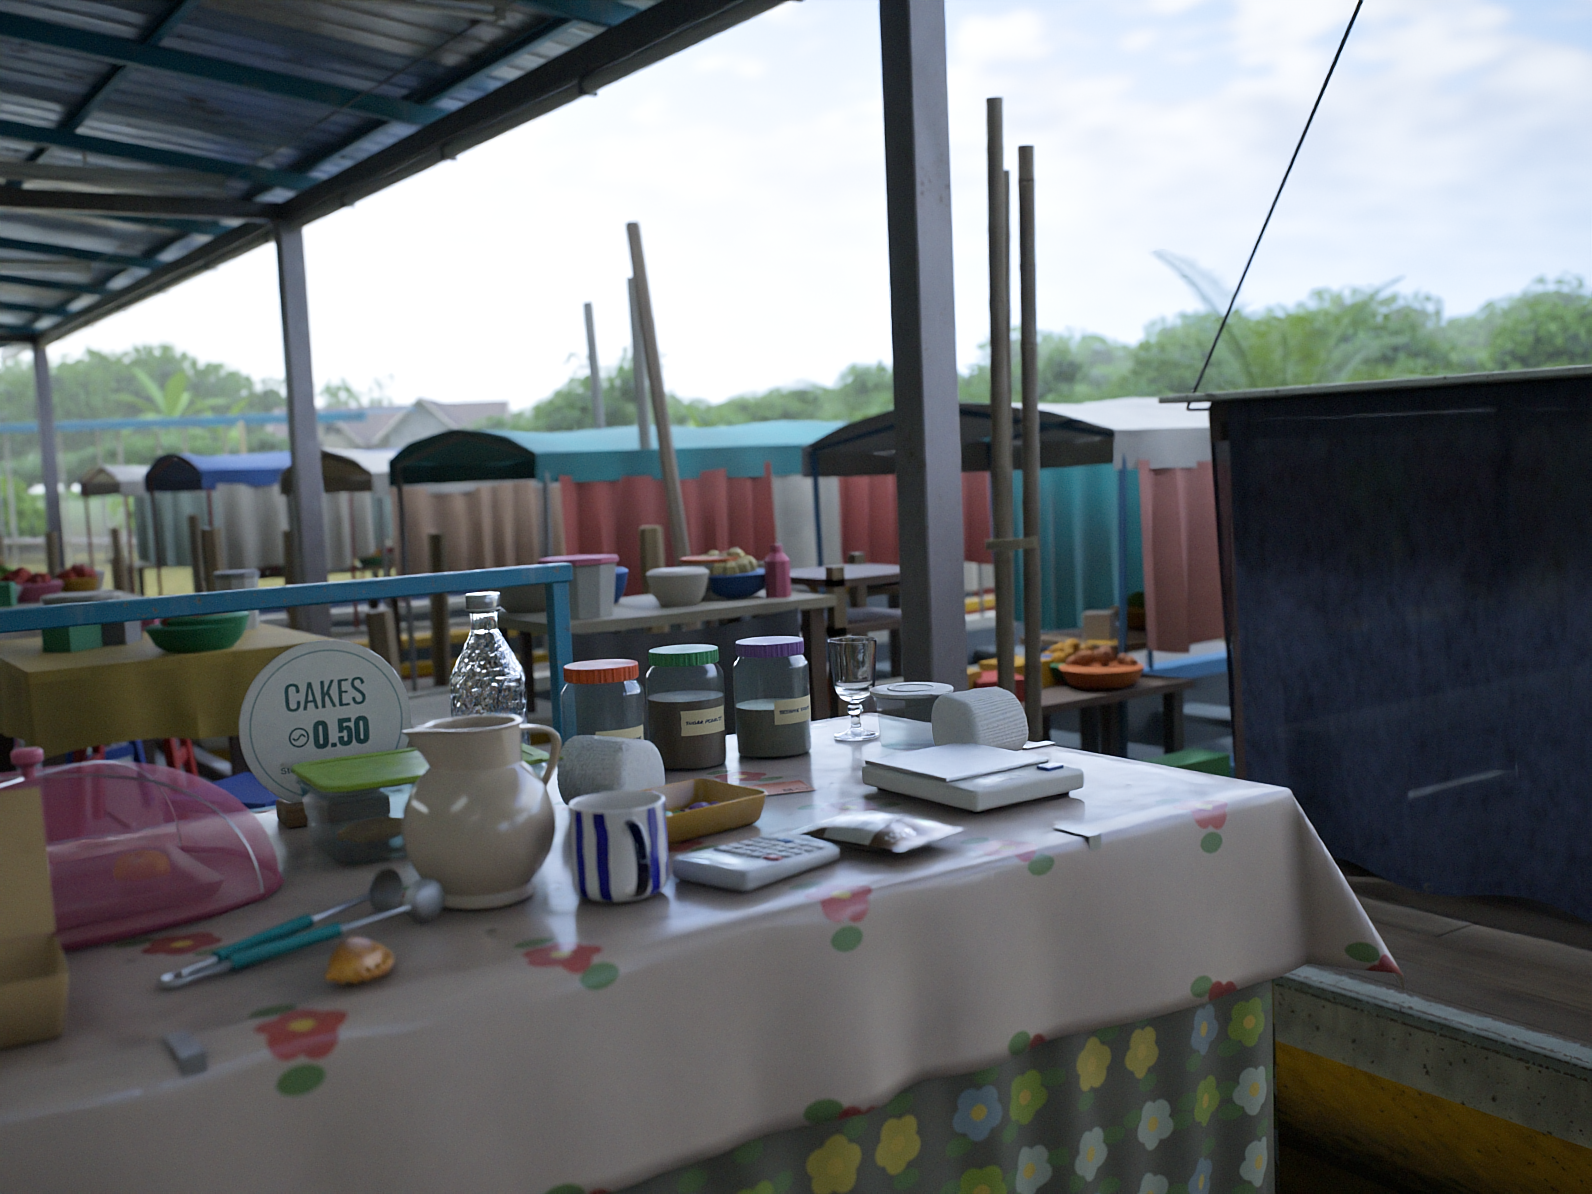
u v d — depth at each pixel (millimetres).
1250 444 4113
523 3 4826
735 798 1766
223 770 6113
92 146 7072
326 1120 1158
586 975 1280
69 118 6981
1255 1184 1792
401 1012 1193
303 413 7934
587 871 1435
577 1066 1266
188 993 1239
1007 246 4233
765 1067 1381
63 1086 1062
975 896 1515
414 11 5340
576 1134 1261
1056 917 1579
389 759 1734
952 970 1494
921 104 3766
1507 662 3572
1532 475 3483
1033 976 1557
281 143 7248
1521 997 3227
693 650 2051
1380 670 3849
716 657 2064
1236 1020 1777
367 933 1382
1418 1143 3264
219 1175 1109
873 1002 1436
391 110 6220
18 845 1257
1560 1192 3005
